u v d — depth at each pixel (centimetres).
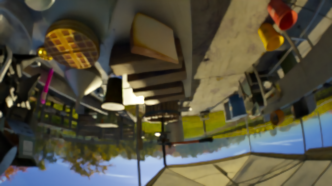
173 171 414.0
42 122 214.2
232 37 135.7
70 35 23.7
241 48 153.8
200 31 130.9
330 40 28.3
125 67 33.4
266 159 260.8
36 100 224.6
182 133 300.3
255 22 107.1
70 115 317.0
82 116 407.7
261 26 108.3
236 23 114.1
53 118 571.3
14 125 10.0
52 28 21.0
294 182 94.2
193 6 100.6
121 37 31.8
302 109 123.6
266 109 159.7
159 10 24.9
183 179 327.4
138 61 31.5
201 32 132.2
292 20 67.4
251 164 290.3
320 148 50.0
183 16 26.5
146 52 22.3
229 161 395.2
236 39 138.2
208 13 106.9
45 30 23.5
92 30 27.7
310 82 64.7
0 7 7.1
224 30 126.4
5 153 6.9
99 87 59.2
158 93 51.8
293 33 103.5
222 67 202.7
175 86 47.5
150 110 122.2
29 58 15.0
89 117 398.8
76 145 987.7
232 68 205.5
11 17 14.4
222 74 225.8
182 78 40.9
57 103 335.2
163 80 41.6
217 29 126.1
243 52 161.8
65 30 22.1
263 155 295.9
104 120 274.5
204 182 320.0
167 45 25.4
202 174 357.8
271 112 132.5
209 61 186.6
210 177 331.1
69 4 19.4
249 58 174.9
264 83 217.6
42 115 219.9
